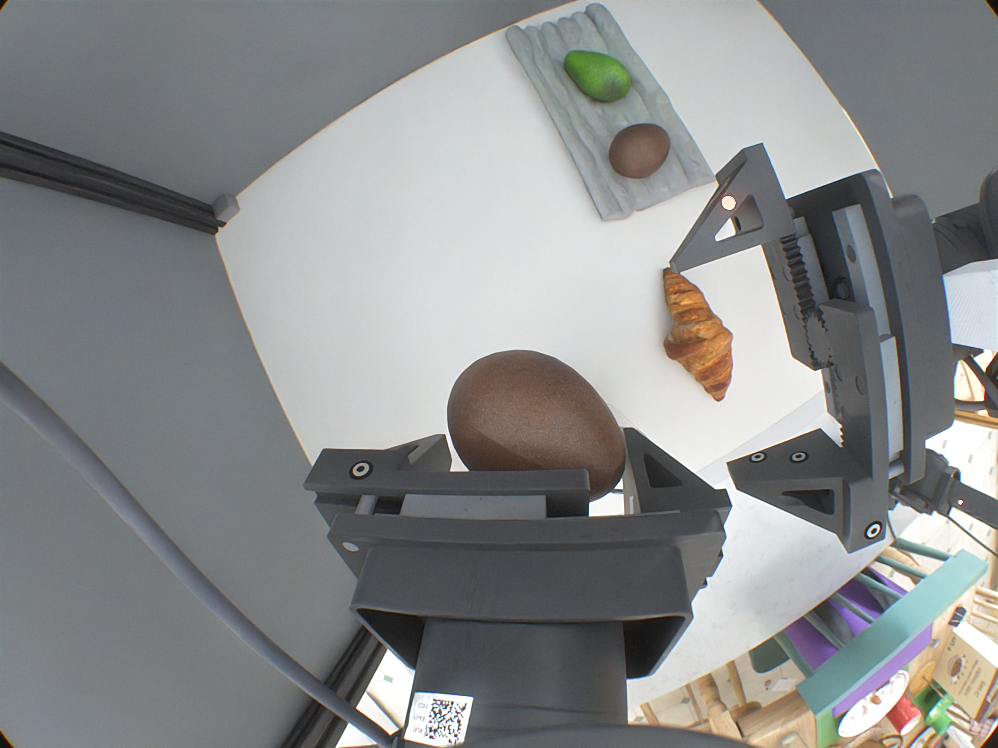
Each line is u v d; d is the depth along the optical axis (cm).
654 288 43.3
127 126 25.6
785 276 13.4
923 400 8.2
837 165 38.8
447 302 46.0
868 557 52.5
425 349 46.6
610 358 44.4
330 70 37.1
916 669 46.9
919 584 38.7
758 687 125.7
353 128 45.9
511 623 8.0
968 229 7.6
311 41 31.5
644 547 8.9
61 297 22.0
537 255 44.5
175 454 29.8
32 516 14.0
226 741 17.8
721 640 56.9
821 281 12.5
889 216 7.5
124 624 17.0
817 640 54.3
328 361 48.2
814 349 12.6
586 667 7.3
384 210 46.1
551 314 44.8
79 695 10.4
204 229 46.4
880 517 9.5
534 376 14.4
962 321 7.1
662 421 44.1
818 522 11.3
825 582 54.0
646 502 12.4
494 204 44.6
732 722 64.4
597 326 44.3
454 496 11.0
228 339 44.5
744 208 12.2
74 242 24.5
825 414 52.7
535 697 6.6
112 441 23.6
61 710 8.4
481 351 45.9
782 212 10.6
